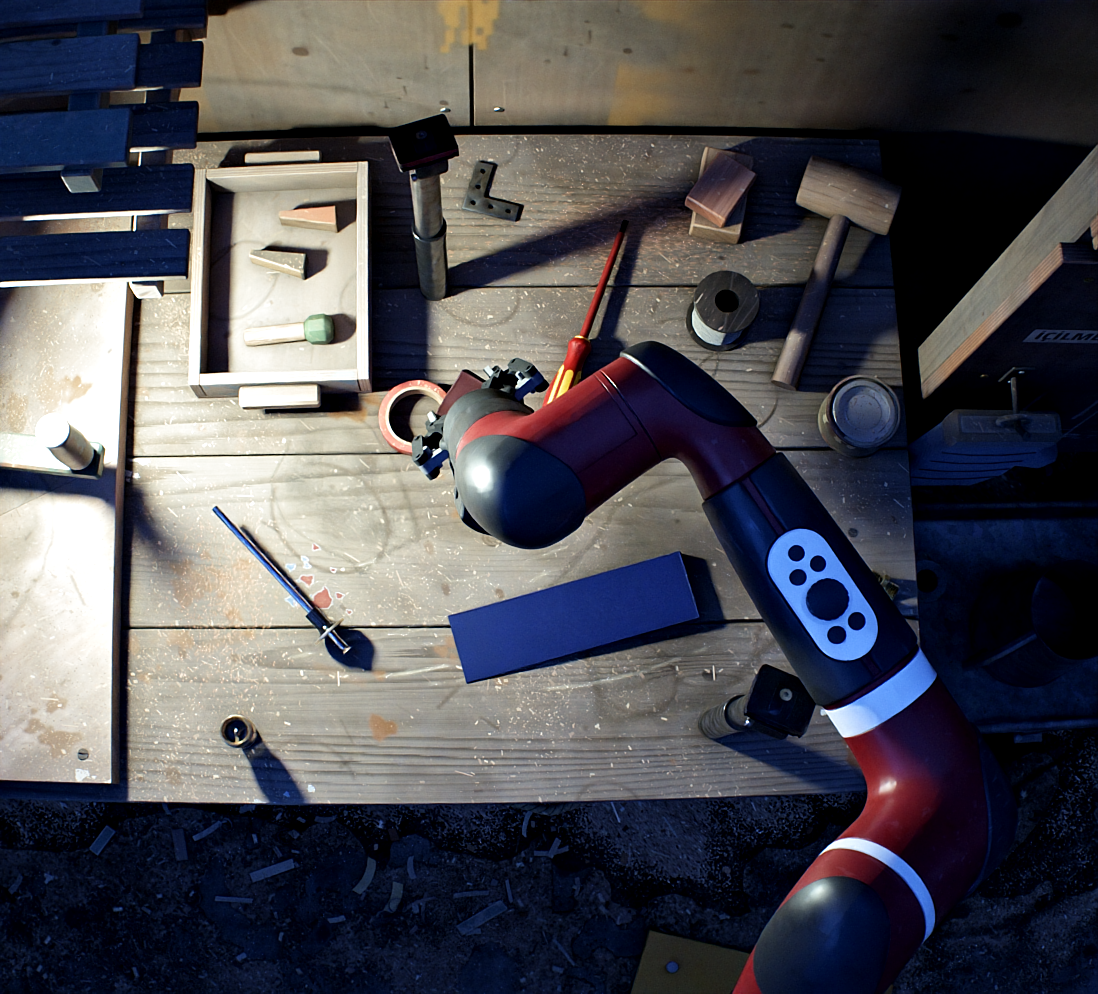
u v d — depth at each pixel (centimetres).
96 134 104.1
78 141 103.9
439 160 128.9
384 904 232.2
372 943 230.8
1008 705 207.2
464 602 160.3
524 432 114.8
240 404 159.6
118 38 105.8
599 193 170.6
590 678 159.1
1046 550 212.1
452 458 126.0
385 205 169.4
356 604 159.9
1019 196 195.3
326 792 155.6
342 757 156.4
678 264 169.1
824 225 170.8
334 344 164.9
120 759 155.4
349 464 163.0
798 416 165.9
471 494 115.5
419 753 156.8
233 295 165.7
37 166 103.6
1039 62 157.3
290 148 170.6
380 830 234.5
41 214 128.0
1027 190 193.2
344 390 163.3
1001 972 232.6
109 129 104.2
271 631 158.9
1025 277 132.9
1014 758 240.0
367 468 163.0
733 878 234.9
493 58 158.1
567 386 162.4
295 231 167.5
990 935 233.9
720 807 236.9
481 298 167.5
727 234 167.3
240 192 168.2
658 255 169.3
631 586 160.1
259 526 161.3
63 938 228.7
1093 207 116.0
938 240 211.8
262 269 166.4
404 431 164.0
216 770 155.6
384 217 169.1
